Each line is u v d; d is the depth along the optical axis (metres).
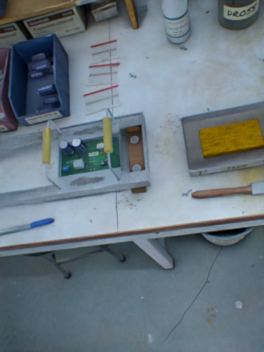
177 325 1.346
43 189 0.739
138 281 1.446
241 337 1.281
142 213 0.714
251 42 0.821
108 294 1.453
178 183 0.722
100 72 0.892
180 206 0.702
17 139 0.809
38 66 0.888
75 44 0.953
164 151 0.759
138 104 0.825
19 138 0.809
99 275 1.494
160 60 0.862
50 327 1.454
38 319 1.479
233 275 1.371
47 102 0.867
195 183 0.714
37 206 0.778
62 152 0.776
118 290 1.450
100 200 0.748
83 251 1.553
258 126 0.709
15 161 0.841
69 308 1.467
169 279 1.421
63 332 1.434
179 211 0.698
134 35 0.916
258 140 0.697
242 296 1.334
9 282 1.576
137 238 0.812
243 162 0.676
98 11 0.937
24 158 0.839
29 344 1.446
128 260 1.491
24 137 0.807
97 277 1.492
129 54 0.894
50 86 0.876
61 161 0.767
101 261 1.516
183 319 1.350
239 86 0.781
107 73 0.882
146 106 0.817
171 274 1.427
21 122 0.857
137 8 0.950
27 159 0.836
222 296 1.350
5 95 0.840
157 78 0.842
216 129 0.728
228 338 1.289
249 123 0.716
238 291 1.344
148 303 1.403
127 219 0.717
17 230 0.757
